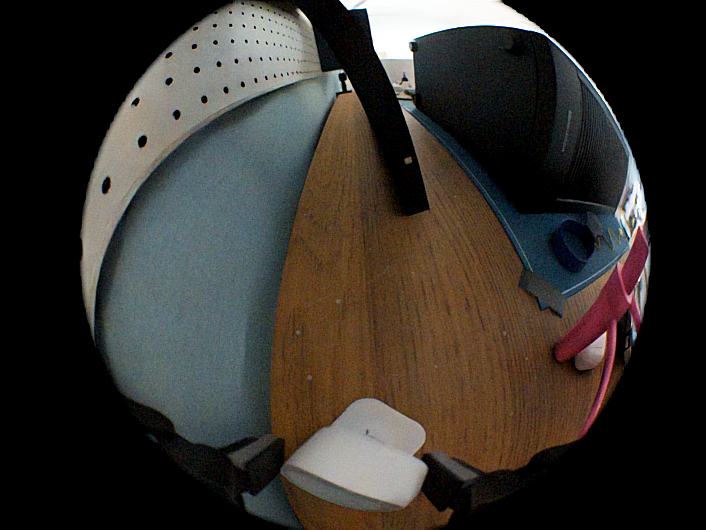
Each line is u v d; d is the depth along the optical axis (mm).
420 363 95
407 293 121
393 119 96
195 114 51
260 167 165
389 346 103
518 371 77
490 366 85
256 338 133
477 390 78
